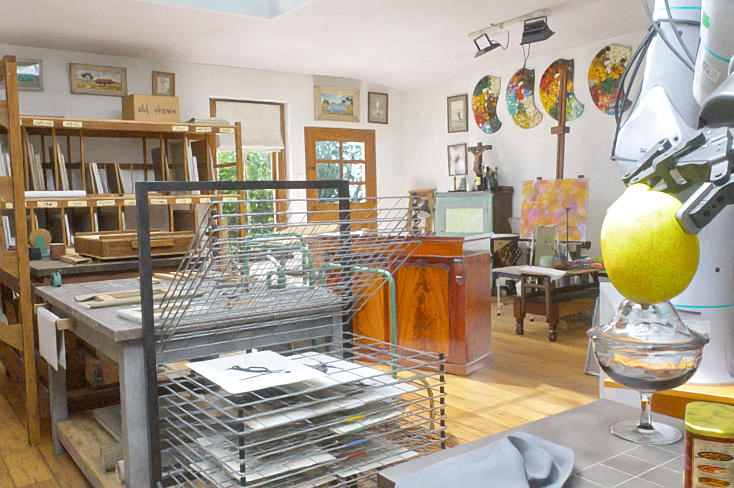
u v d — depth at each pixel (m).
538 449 0.776
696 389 1.005
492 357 4.645
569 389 3.981
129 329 2.038
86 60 6.836
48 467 3.014
